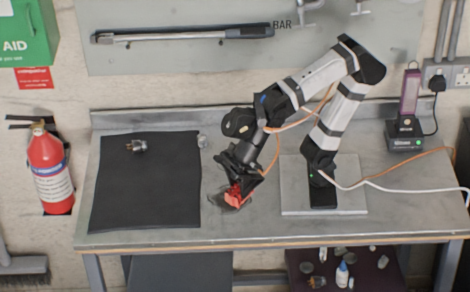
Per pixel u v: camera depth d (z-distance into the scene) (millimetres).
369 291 2311
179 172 2095
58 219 2541
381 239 1926
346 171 2060
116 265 2706
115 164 2127
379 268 2374
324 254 2386
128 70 2097
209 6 1967
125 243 1914
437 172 2062
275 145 2166
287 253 2435
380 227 1922
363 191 2002
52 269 2713
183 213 1979
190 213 1978
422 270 2760
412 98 2036
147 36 1991
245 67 2099
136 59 2073
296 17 1995
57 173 2242
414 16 2000
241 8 1973
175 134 2213
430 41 2095
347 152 2134
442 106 2250
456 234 1916
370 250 2429
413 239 1928
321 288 2325
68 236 2598
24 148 2327
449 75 2122
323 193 1988
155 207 1998
